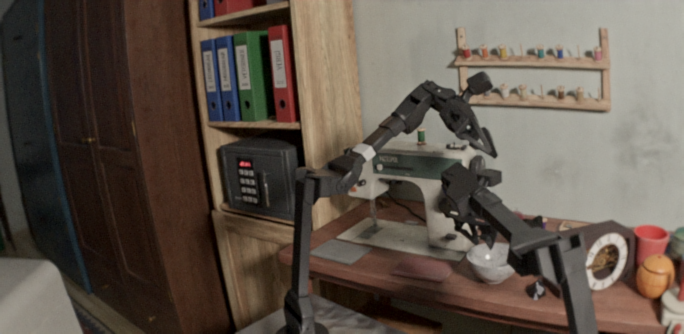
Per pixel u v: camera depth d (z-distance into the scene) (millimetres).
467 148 1184
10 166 3497
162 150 1696
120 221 1901
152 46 1597
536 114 1318
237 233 1749
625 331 772
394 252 1244
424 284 1059
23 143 2602
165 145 1706
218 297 1998
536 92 1300
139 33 1538
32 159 2618
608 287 913
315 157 1470
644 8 1014
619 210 1228
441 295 1021
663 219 1139
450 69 1440
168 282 1765
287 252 1299
